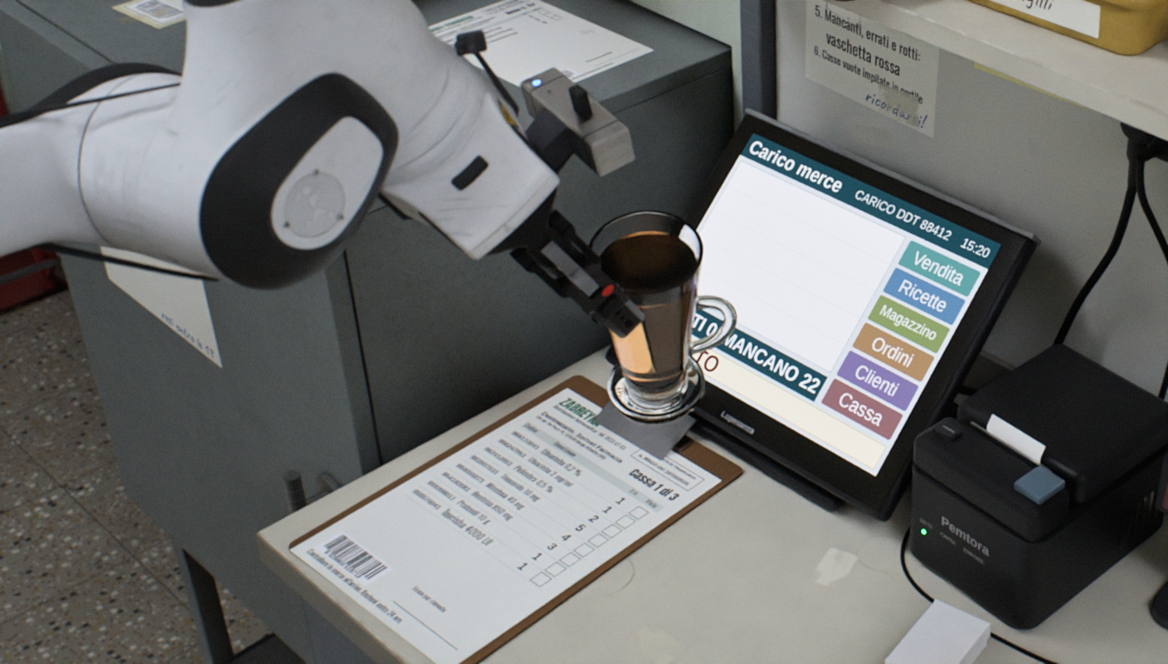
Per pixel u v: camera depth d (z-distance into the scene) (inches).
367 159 31.69
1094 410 53.30
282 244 30.51
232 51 30.21
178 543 77.12
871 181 58.83
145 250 31.70
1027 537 49.57
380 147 31.95
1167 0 43.25
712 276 59.96
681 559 53.77
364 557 52.82
